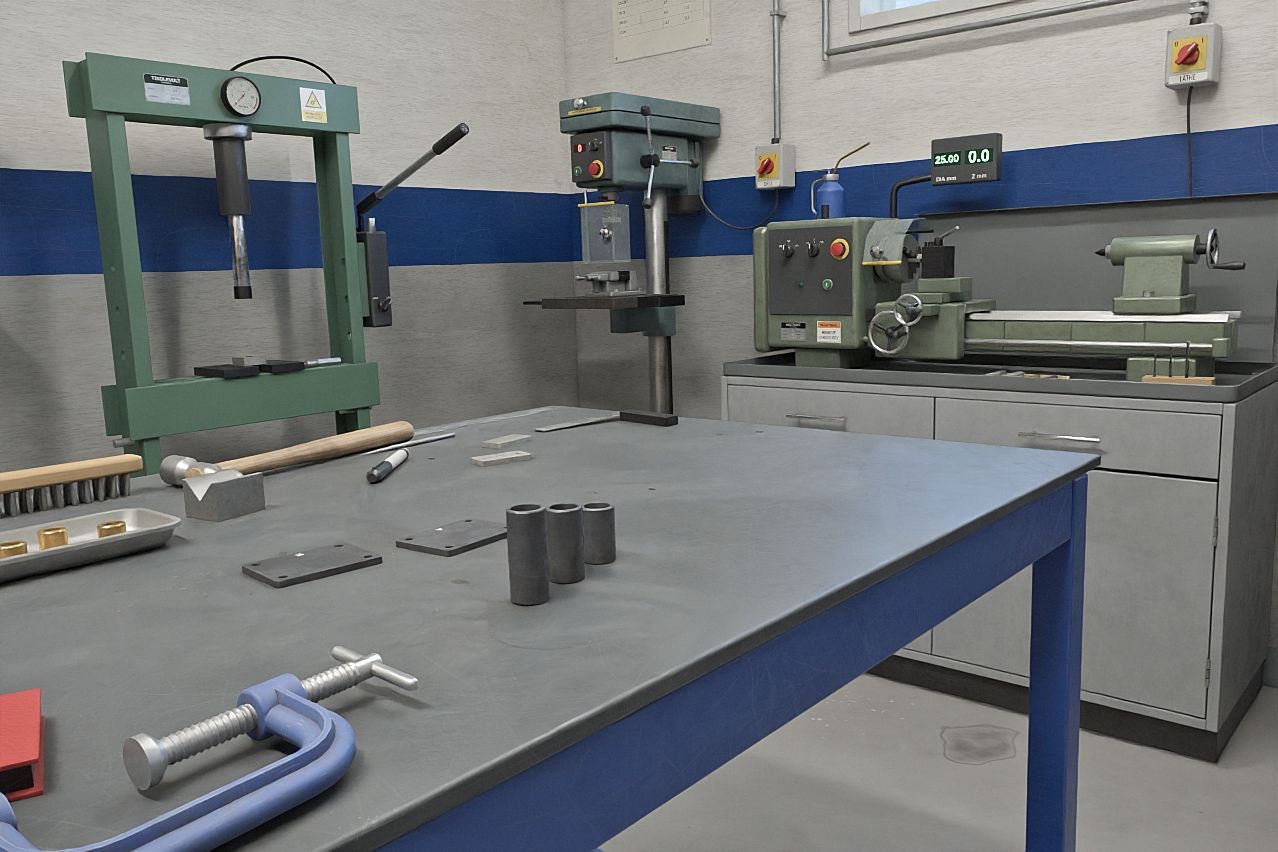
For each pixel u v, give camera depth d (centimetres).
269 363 260.5
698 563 71.9
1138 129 253.8
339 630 60.8
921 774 214.4
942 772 215.0
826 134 308.9
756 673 59.5
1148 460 212.8
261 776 39.3
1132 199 256.8
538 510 63.5
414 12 322.3
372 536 82.2
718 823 198.2
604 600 64.6
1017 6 268.2
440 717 48.5
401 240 325.0
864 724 238.0
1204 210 241.5
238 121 245.7
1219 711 211.5
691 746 55.1
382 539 81.2
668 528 81.6
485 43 344.6
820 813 200.6
